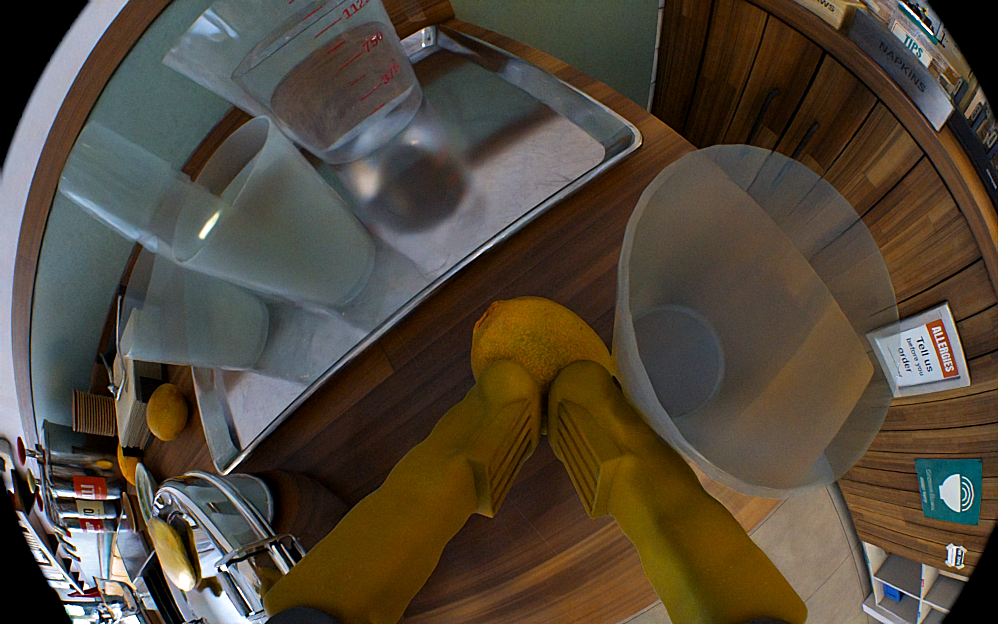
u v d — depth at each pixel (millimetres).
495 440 75
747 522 109
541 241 164
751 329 132
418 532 53
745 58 311
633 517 60
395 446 154
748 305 135
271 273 203
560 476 136
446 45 232
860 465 512
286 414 153
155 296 258
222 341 202
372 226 189
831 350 117
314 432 165
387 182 196
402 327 169
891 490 365
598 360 111
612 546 122
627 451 68
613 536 123
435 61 229
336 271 187
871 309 366
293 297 191
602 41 393
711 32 322
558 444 97
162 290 264
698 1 285
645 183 161
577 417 83
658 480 60
